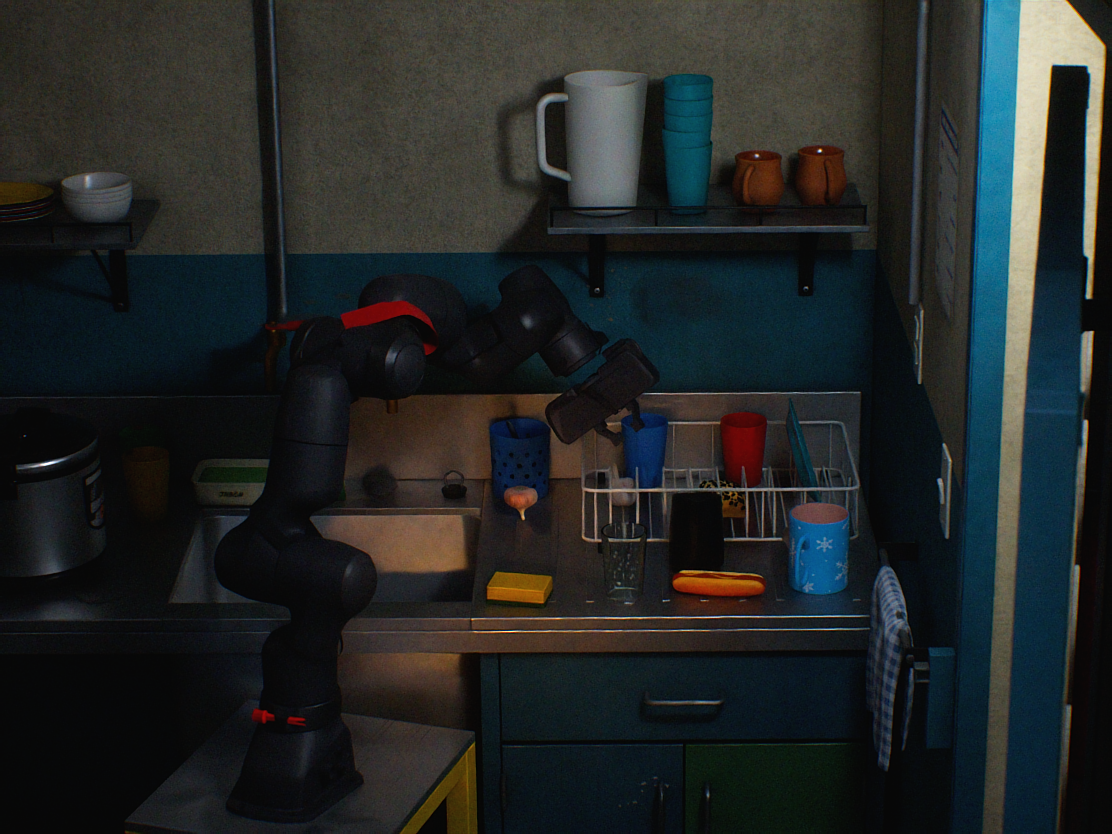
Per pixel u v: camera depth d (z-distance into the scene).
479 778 5.023
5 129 4.621
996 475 3.528
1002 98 3.362
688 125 4.394
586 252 4.685
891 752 4.481
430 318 4.063
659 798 4.317
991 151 3.384
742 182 4.434
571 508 4.668
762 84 4.585
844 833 4.376
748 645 4.249
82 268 4.702
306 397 3.912
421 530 4.689
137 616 4.254
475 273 4.699
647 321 4.726
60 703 4.980
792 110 4.599
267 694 4.012
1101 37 2.555
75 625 4.248
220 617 4.248
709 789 4.323
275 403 4.757
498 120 4.609
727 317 4.722
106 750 5.011
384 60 4.576
